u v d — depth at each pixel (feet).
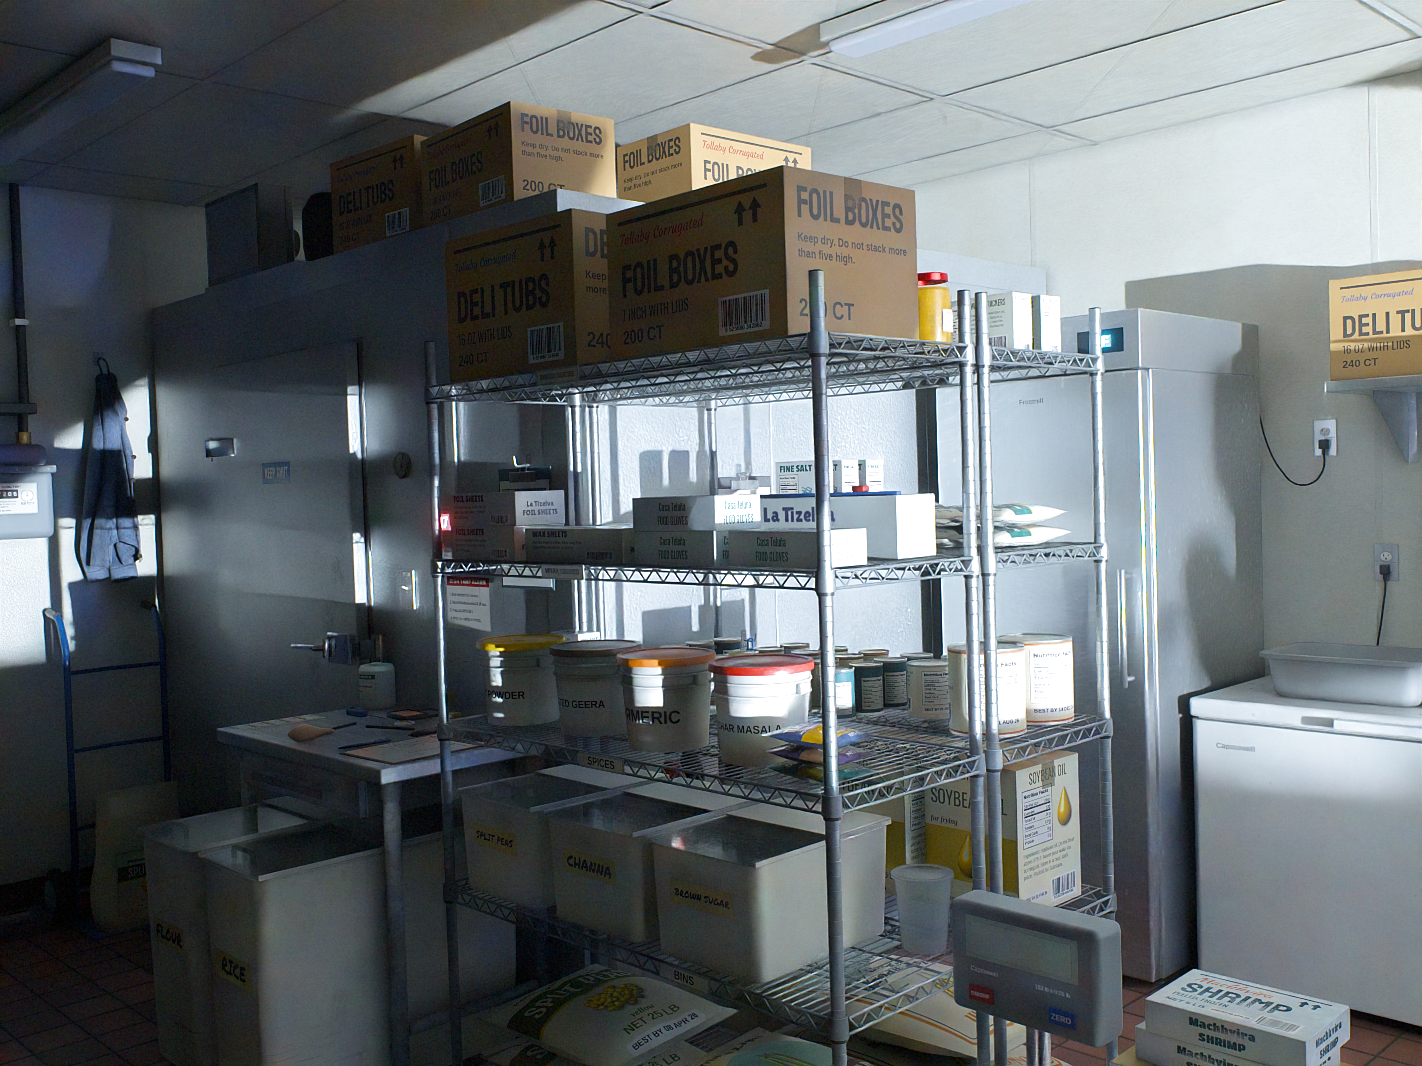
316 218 15.242
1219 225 14.892
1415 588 13.601
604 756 8.746
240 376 15.188
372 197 13.536
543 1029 9.752
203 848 10.732
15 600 16.199
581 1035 9.500
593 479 11.224
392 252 13.066
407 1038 10.447
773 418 13.018
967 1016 9.248
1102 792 9.486
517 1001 10.312
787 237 7.610
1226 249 14.848
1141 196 15.540
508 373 9.601
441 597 10.160
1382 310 12.704
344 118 13.872
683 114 14.114
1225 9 11.446
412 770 10.325
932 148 15.895
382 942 10.529
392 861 10.366
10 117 13.044
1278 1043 7.497
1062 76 13.191
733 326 7.944
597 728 9.395
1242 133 14.662
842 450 13.739
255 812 12.110
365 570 13.635
